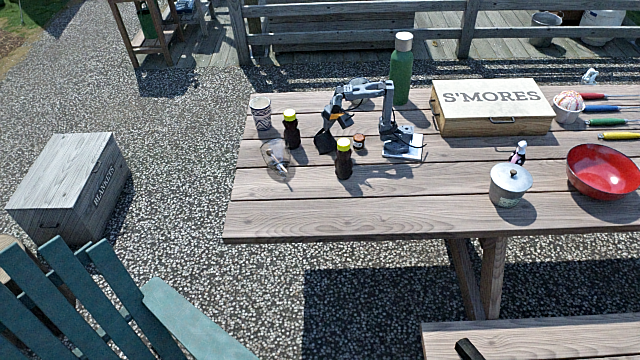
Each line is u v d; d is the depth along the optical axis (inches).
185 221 89.55
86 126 114.38
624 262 78.49
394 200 52.82
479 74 125.77
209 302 76.01
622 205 50.87
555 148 58.57
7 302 41.51
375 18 127.66
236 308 75.04
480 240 53.37
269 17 127.16
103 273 48.38
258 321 73.17
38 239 84.27
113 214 91.55
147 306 51.40
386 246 83.40
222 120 113.85
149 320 53.07
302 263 81.29
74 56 143.15
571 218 49.78
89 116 117.65
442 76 125.51
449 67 128.96
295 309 74.57
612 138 59.10
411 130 57.31
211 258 82.73
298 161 58.40
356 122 64.07
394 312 73.52
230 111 116.59
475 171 55.94
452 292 75.79
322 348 69.45
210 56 138.52
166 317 50.31
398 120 64.09
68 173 83.27
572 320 53.23
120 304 76.11
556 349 50.70
